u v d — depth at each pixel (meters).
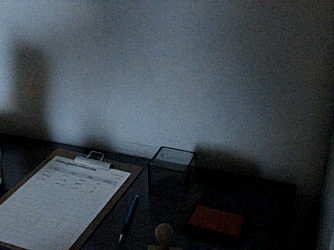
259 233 0.908
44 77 1.129
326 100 0.935
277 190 1.022
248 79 0.966
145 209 0.974
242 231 0.908
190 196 1.008
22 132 1.236
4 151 1.172
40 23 1.061
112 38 1.021
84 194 1.013
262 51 0.929
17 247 0.882
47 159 1.133
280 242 0.887
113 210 0.972
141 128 1.109
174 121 1.071
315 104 0.946
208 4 0.919
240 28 0.921
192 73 1.000
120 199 1.003
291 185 1.037
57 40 1.068
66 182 1.051
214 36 0.946
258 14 0.898
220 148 1.066
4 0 1.063
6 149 1.180
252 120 1.007
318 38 0.884
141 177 1.070
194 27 0.950
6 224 0.935
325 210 0.762
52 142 1.205
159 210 0.970
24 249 0.877
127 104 1.090
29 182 1.053
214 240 0.894
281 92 0.957
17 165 1.118
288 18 0.884
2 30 1.103
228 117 1.022
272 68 0.939
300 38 0.894
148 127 1.101
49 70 1.114
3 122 1.240
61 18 1.038
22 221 0.942
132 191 1.026
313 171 1.018
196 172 1.083
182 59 0.992
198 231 0.906
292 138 0.997
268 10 0.888
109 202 0.990
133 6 0.971
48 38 1.073
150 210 0.971
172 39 0.978
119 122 1.121
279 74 0.940
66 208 0.974
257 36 0.918
